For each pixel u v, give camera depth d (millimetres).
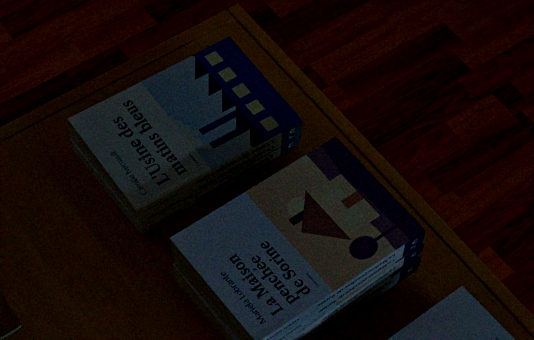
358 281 1240
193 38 1503
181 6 2603
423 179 2370
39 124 1427
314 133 1427
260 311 1205
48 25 2567
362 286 1260
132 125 1367
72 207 1365
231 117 1376
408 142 2418
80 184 1382
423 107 2466
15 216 1357
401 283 1319
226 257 1237
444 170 2382
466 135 2430
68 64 2510
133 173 1332
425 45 2556
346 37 2564
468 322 1225
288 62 1485
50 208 1364
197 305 1295
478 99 2480
